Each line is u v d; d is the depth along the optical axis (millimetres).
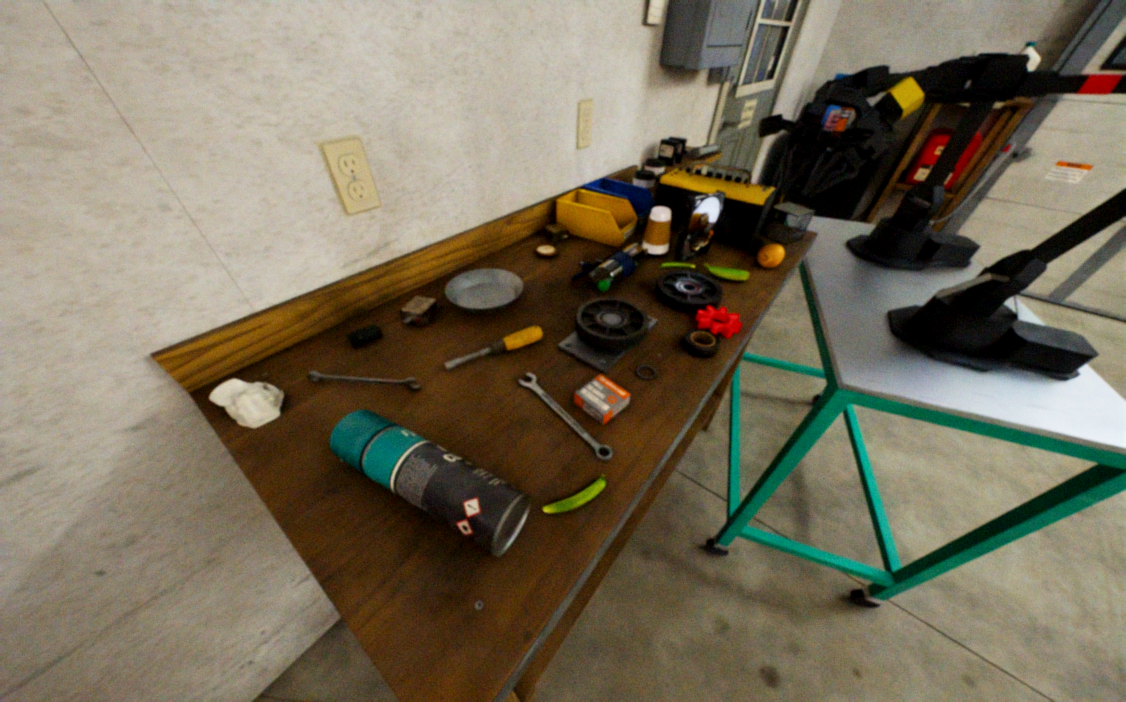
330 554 376
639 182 1050
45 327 418
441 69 633
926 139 2317
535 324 677
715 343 617
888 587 1016
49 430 456
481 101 717
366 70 550
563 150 957
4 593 489
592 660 1021
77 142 382
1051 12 1962
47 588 522
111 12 365
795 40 1998
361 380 544
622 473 453
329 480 437
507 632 331
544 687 977
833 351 729
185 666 749
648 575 1184
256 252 541
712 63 1117
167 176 441
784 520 1328
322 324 641
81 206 402
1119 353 2094
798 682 996
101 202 411
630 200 1080
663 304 736
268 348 590
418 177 684
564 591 356
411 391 546
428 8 578
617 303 664
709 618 1100
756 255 907
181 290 495
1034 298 2519
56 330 426
